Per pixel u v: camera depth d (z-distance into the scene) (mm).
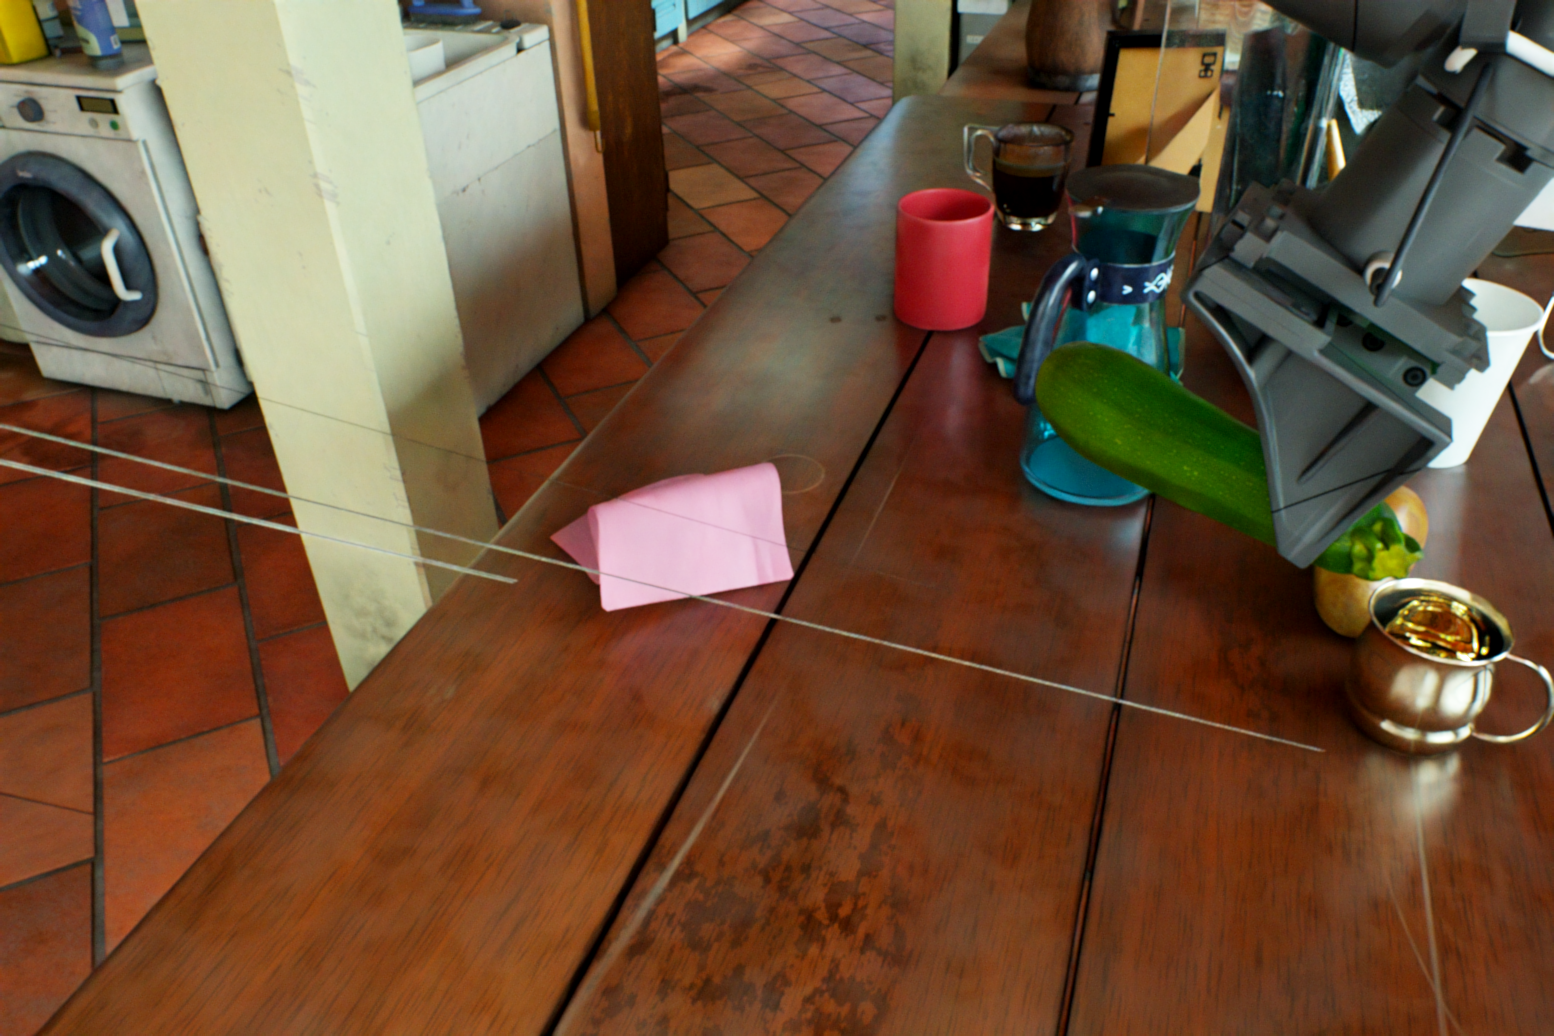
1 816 1633
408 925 538
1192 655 675
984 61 1809
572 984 515
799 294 1091
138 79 2185
